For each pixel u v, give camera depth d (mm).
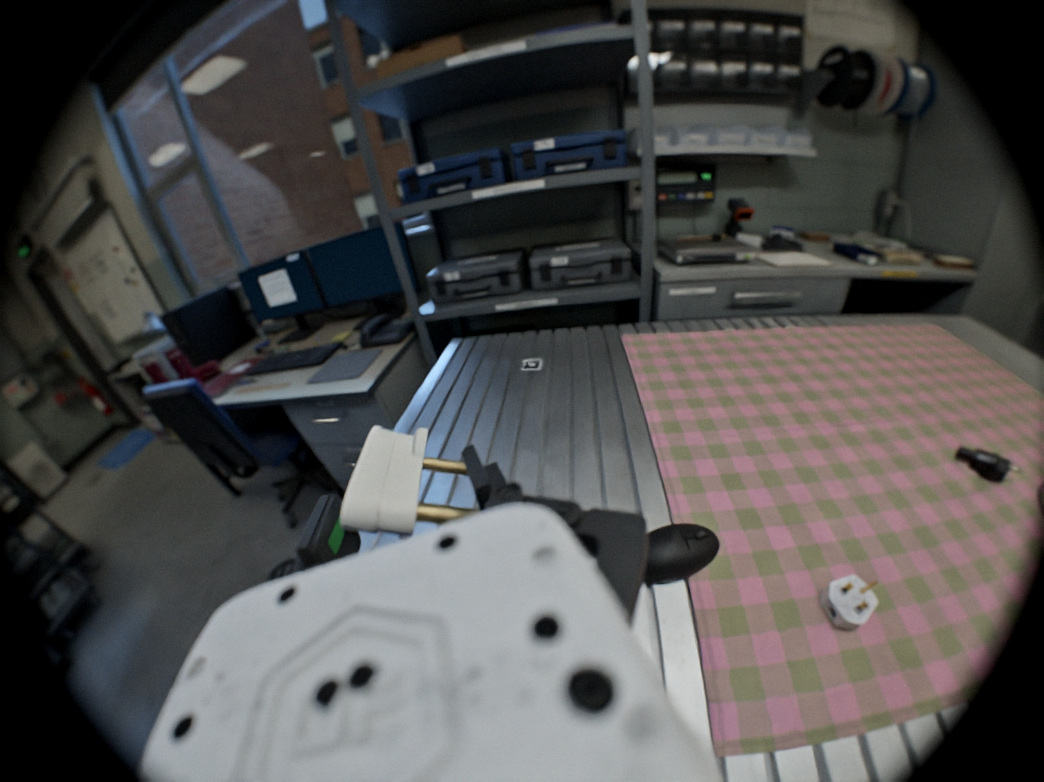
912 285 884
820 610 238
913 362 501
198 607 996
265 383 1034
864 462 357
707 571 306
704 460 432
